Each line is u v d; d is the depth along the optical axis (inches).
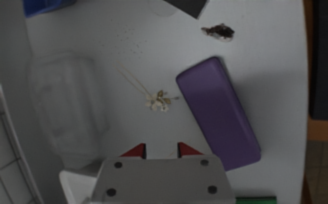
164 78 13.29
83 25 14.15
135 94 14.32
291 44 10.32
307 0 31.02
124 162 6.17
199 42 11.95
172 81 13.18
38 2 14.04
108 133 16.12
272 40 10.60
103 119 15.89
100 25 13.70
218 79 10.84
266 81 11.32
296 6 9.67
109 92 14.99
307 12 31.61
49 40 15.59
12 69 15.00
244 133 11.19
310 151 43.53
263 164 12.73
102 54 14.29
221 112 11.28
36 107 17.03
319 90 31.05
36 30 15.80
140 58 13.44
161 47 12.77
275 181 12.76
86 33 14.25
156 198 4.89
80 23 14.18
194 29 11.82
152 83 13.66
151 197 4.92
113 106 15.22
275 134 11.96
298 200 12.57
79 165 18.52
